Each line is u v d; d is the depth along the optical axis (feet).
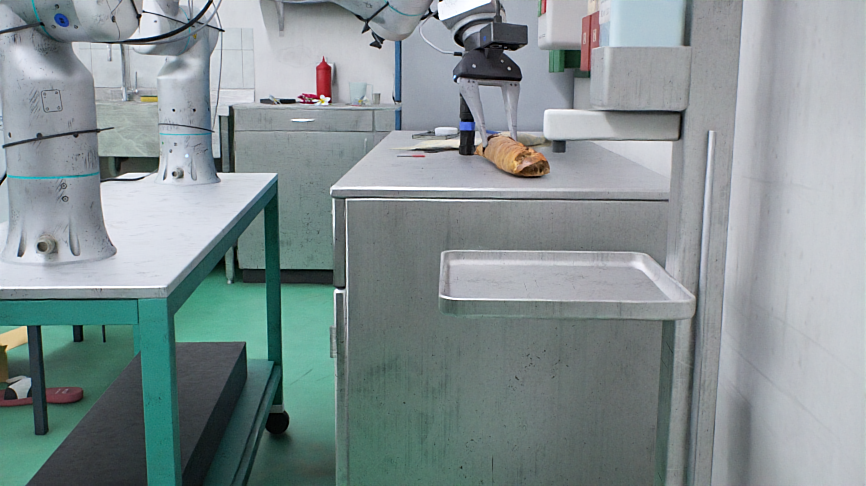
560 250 3.875
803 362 2.712
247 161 14.086
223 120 14.077
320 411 9.051
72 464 5.292
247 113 13.948
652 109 2.879
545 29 6.063
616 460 4.042
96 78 15.814
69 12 3.946
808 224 2.685
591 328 3.935
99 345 11.202
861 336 2.333
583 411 4.004
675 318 2.743
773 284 2.970
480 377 3.986
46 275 3.937
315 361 10.633
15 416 8.865
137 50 6.894
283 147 14.034
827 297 2.545
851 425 2.386
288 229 14.267
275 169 14.099
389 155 5.375
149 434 3.868
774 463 2.943
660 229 3.849
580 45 5.999
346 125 13.948
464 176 4.274
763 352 3.057
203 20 7.136
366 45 15.621
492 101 7.816
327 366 10.453
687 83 2.856
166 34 4.589
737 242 3.345
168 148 7.178
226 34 15.629
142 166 16.088
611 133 2.981
